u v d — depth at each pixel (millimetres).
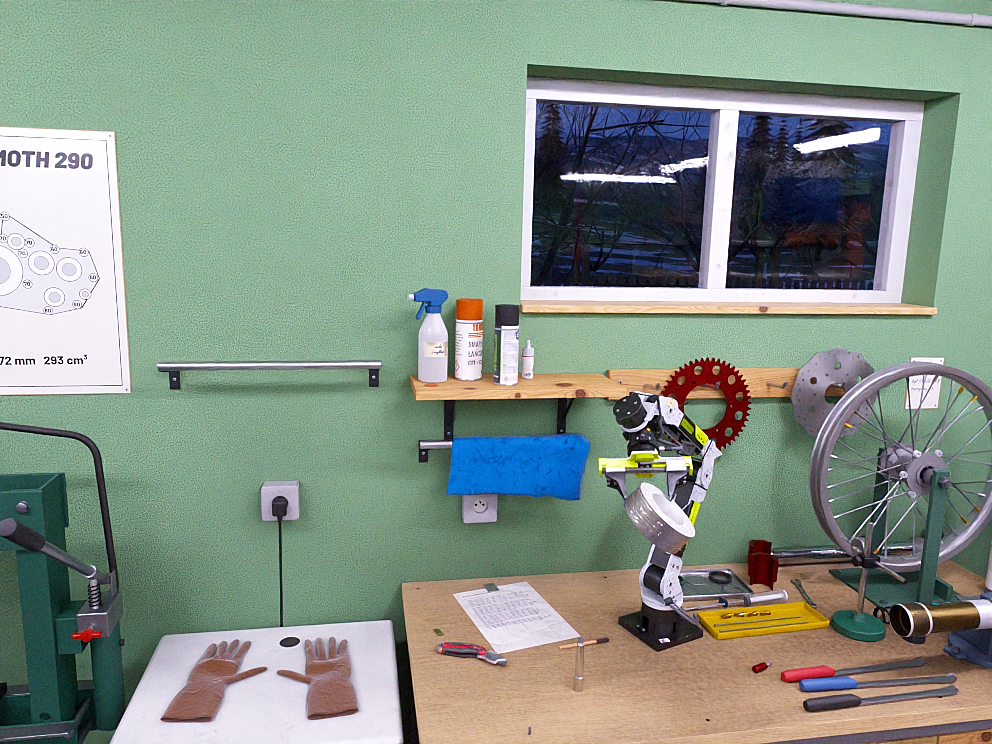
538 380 1836
